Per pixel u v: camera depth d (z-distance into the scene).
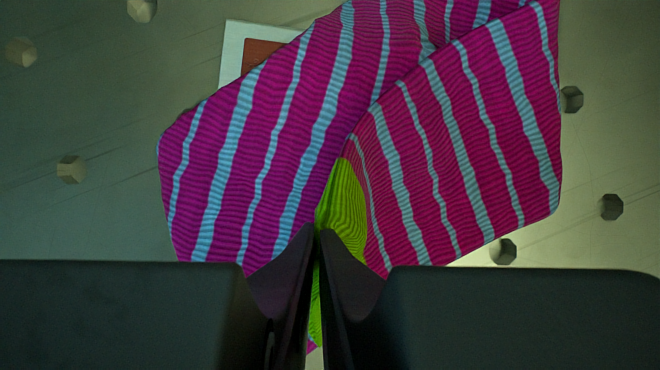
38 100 0.193
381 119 0.165
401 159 0.179
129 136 0.196
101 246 0.197
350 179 0.148
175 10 0.196
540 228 0.209
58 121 0.194
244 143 0.179
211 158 0.180
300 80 0.172
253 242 0.191
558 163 0.194
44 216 0.195
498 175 0.197
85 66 0.194
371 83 0.174
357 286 0.086
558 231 0.209
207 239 0.186
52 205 0.195
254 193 0.187
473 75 0.182
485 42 0.177
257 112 0.174
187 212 0.184
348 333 0.064
